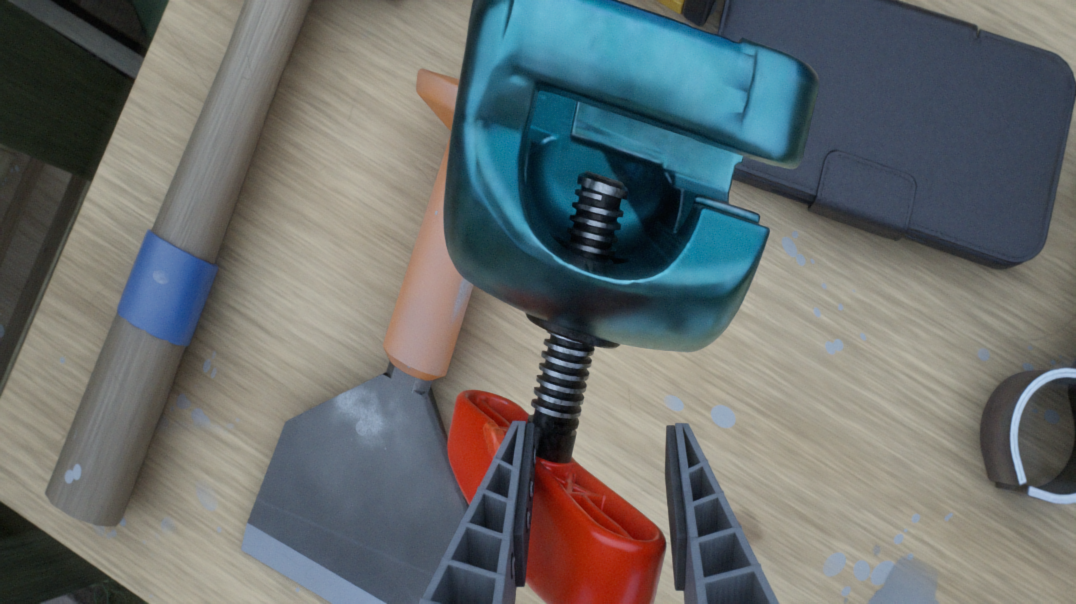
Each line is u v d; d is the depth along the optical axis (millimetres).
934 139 383
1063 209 398
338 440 394
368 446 392
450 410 408
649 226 223
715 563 166
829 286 402
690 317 178
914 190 380
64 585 793
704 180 225
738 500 396
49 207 704
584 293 177
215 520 411
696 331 182
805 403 398
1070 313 394
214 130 391
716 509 175
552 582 186
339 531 397
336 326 415
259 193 423
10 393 423
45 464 419
